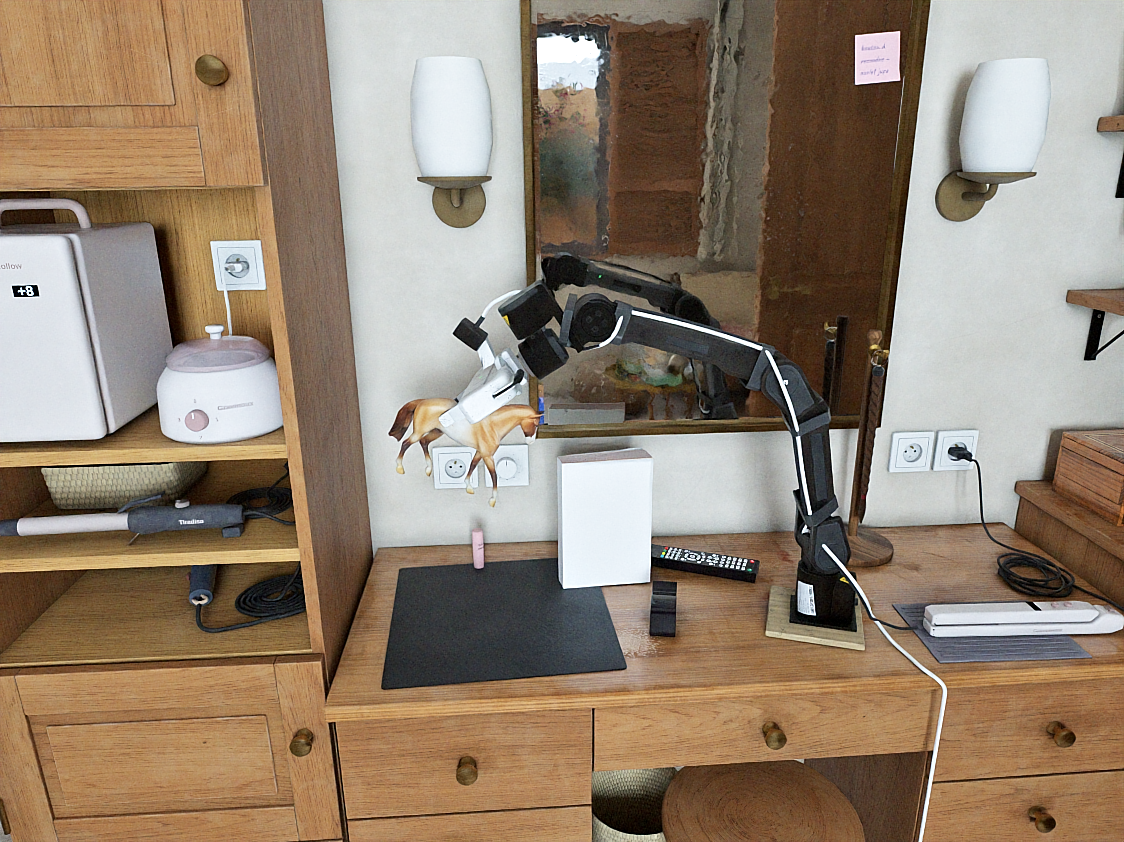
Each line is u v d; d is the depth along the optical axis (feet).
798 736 3.771
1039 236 4.654
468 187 3.985
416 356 4.598
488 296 4.523
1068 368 4.925
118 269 3.484
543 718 3.632
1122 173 4.556
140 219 4.222
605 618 4.123
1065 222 4.640
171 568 4.423
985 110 3.993
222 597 4.117
